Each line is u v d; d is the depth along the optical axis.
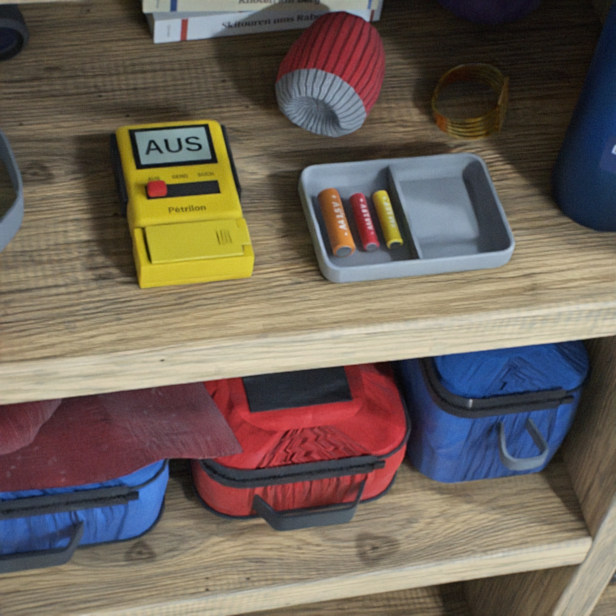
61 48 1.102
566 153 1.035
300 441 1.231
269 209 1.035
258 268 1.004
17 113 1.059
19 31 1.072
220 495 1.242
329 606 1.612
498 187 1.073
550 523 1.315
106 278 0.984
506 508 1.319
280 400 1.248
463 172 1.072
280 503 1.264
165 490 1.288
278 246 1.017
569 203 1.051
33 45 1.100
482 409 1.219
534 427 1.243
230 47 1.123
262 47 1.128
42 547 1.224
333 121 1.064
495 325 1.014
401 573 1.277
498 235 1.039
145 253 0.971
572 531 1.313
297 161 1.064
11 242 0.992
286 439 1.230
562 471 1.348
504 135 1.104
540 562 1.320
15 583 1.222
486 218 1.050
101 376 0.961
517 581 1.504
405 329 0.995
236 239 0.984
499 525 1.308
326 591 1.273
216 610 1.256
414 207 1.048
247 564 1.257
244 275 0.994
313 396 1.254
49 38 1.106
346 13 1.080
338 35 1.062
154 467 1.191
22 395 0.959
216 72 1.106
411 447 1.311
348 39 1.060
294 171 1.058
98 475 1.174
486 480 1.333
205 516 1.278
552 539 1.306
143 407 1.217
